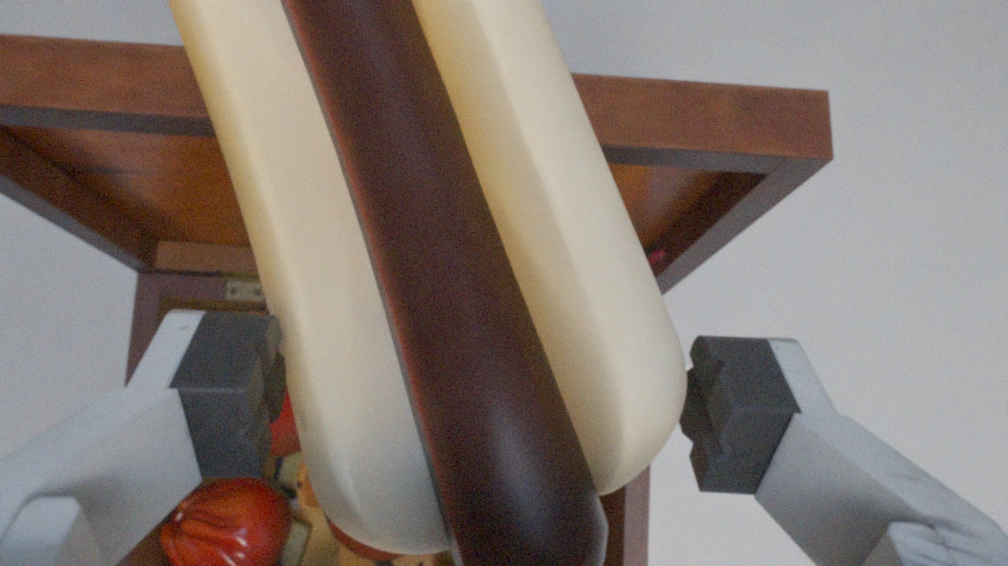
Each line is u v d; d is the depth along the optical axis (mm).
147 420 86
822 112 261
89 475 81
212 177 355
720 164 265
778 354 103
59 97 247
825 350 611
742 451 99
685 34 641
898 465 87
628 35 639
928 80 646
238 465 98
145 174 355
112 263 592
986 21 656
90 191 383
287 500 521
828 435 91
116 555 89
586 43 636
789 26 647
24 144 324
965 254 627
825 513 93
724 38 643
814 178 630
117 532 88
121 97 248
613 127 255
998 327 620
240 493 499
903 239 626
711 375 104
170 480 93
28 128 309
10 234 592
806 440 93
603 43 637
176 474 94
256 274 466
